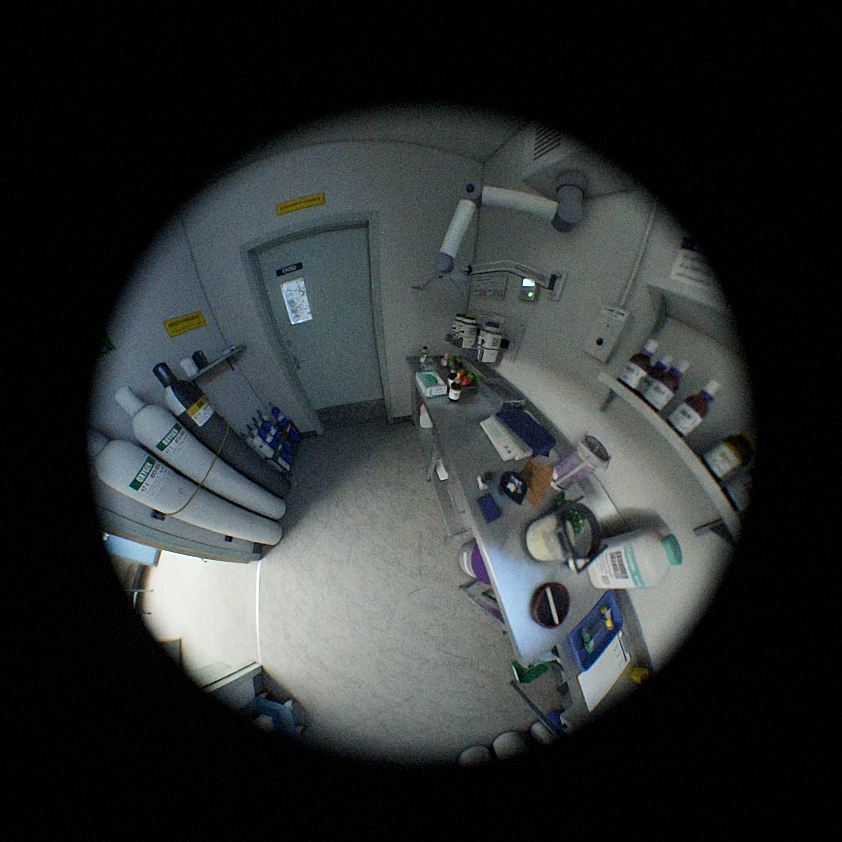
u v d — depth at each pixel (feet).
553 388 1.876
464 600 2.370
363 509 3.943
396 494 4.339
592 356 1.137
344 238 1.714
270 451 3.524
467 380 2.870
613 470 1.055
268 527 2.588
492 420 2.149
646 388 0.527
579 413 1.511
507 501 1.454
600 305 0.780
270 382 3.532
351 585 2.499
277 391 3.847
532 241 1.055
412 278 2.727
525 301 1.814
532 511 1.349
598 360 1.076
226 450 1.927
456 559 3.108
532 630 0.530
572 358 1.427
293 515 3.477
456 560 3.090
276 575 2.170
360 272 2.488
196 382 1.352
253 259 1.116
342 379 4.678
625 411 0.878
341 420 5.966
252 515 2.269
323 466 4.805
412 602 2.358
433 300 3.265
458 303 3.415
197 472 1.134
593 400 1.272
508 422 2.015
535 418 2.174
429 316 3.601
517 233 1.159
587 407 1.375
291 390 4.032
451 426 2.236
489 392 2.616
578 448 1.204
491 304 2.634
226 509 1.570
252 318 2.050
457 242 1.098
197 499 0.988
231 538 1.683
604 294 0.670
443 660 1.314
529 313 1.849
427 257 2.356
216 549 1.215
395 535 3.517
